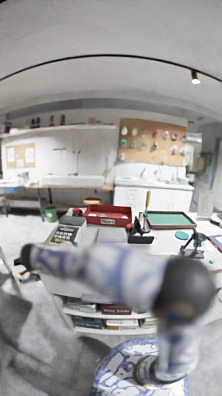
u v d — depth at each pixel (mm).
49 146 2459
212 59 740
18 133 2172
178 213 996
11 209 2844
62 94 2041
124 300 131
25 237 1934
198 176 3920
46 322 810
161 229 791
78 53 928
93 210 972
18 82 1229
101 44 806
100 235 634
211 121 2951
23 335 607
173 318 103
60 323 840
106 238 615
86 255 169
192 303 99
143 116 2329
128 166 2670
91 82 1740
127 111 2290
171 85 1652
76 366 494
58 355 549
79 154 2553
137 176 2744
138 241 634
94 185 2185
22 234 1994
